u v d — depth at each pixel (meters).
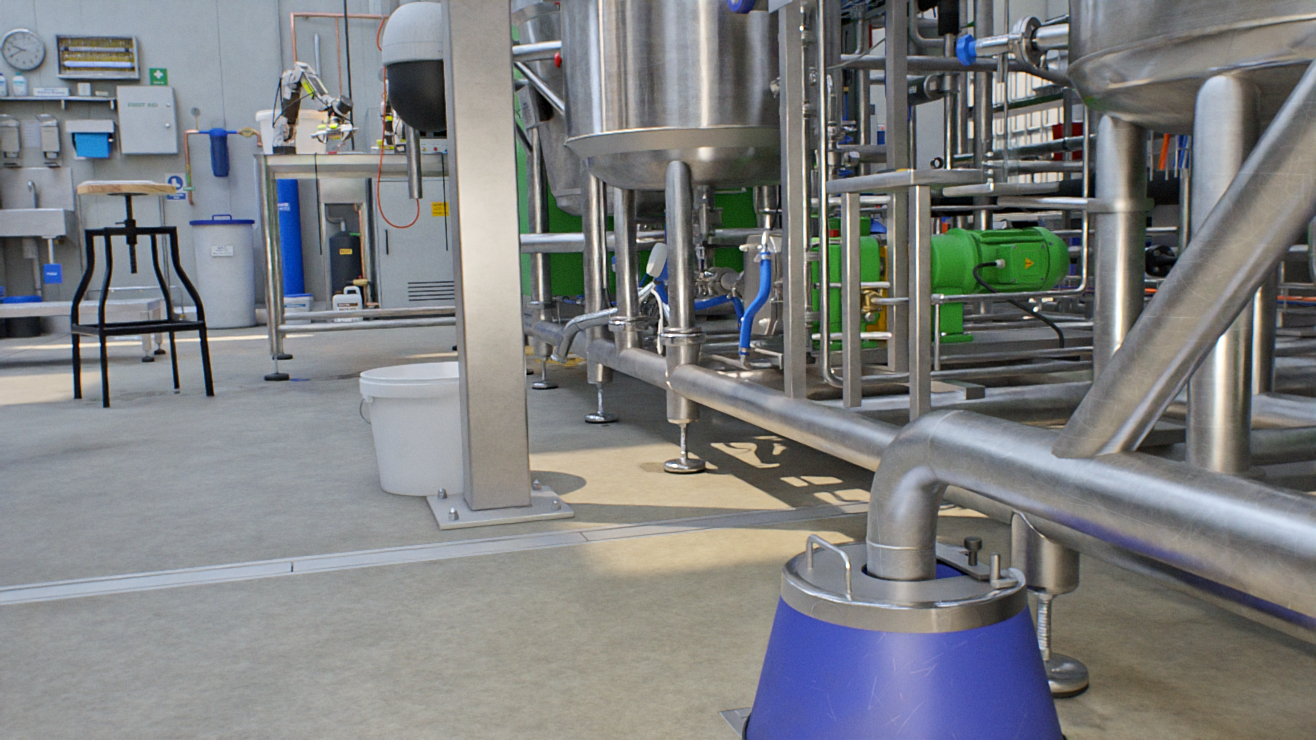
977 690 1.052
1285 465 1.221
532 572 1.865
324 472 2.754
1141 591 1.680
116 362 5.762
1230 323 0.741
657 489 2.462
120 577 1.905
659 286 2.805
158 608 1.730
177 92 8.220
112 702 1.370
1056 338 2.540
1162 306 0.753
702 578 1.805
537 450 2.969
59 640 1.597
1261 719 1.234
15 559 2.035
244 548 2.067
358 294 7.858
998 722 1.055
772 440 3.019
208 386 4.280
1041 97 4.017
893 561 1.139
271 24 8.357
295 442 3.198
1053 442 0.892
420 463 2.445
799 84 1.950
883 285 2.257
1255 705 1.271
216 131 8.170
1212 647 1.449
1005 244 2.487
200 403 4.090
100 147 7.928
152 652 1.539
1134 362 0.783
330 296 8.663
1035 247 2.477
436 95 3.371
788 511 2.248
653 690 1.361
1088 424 0.834
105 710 1.346
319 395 4.222
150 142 8.063
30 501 2.518
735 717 1.277
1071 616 1.580
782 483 2.487
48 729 1.297
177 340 7.127
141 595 1.798
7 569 1.971
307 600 1.749
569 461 2.807
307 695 1.375
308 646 1.545
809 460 2.735
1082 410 0.840
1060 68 5.867
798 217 1.973
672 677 1.399
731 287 2.562
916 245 1.620
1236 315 0.736
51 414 3.911
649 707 1.311
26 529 2.258
